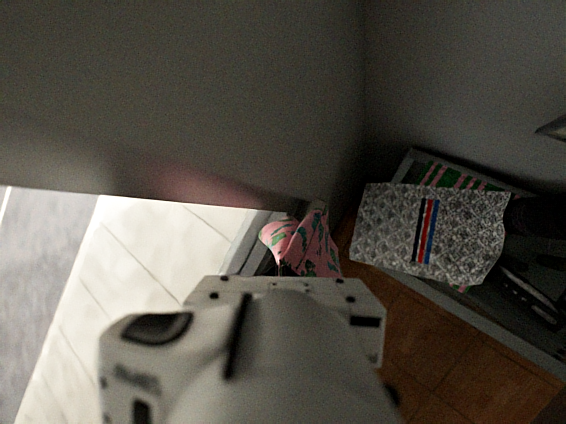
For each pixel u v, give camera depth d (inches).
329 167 21.57
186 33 5.09
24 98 3.61
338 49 11.24
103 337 3.74
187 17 4.94
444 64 11.98
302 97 10.74
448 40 10.58
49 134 4.94
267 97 8.60
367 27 12.23
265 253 22.76
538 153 14.94
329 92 12.95
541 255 17.97
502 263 18.63
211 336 3.39
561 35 8.19
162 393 3.30
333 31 10.03
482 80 11.73
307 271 11.58
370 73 15.89
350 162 29.00
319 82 11.37
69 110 4.13
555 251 17.73
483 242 19.47
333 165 22.46
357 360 3.12
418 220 21.61
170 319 4.18
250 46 6.73
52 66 3.68
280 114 9.93
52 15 3.42
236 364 2.76
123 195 7.08
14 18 3.16
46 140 4.95
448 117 16.16
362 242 23.69
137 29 4.34
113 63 4.30
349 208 56.75
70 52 3.77
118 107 4.74
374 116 21.93
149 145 5.72
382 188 23.23
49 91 3.80
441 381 47.66
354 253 23.99
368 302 5.64
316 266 12.47
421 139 21.52
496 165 19.09
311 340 3.08
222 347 3.13
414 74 13.80
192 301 5.59
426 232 21.31
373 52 13.79
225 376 2.53
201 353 3.10
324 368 2.64
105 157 6.10
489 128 15.04
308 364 2.64
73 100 4.10
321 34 9.40
